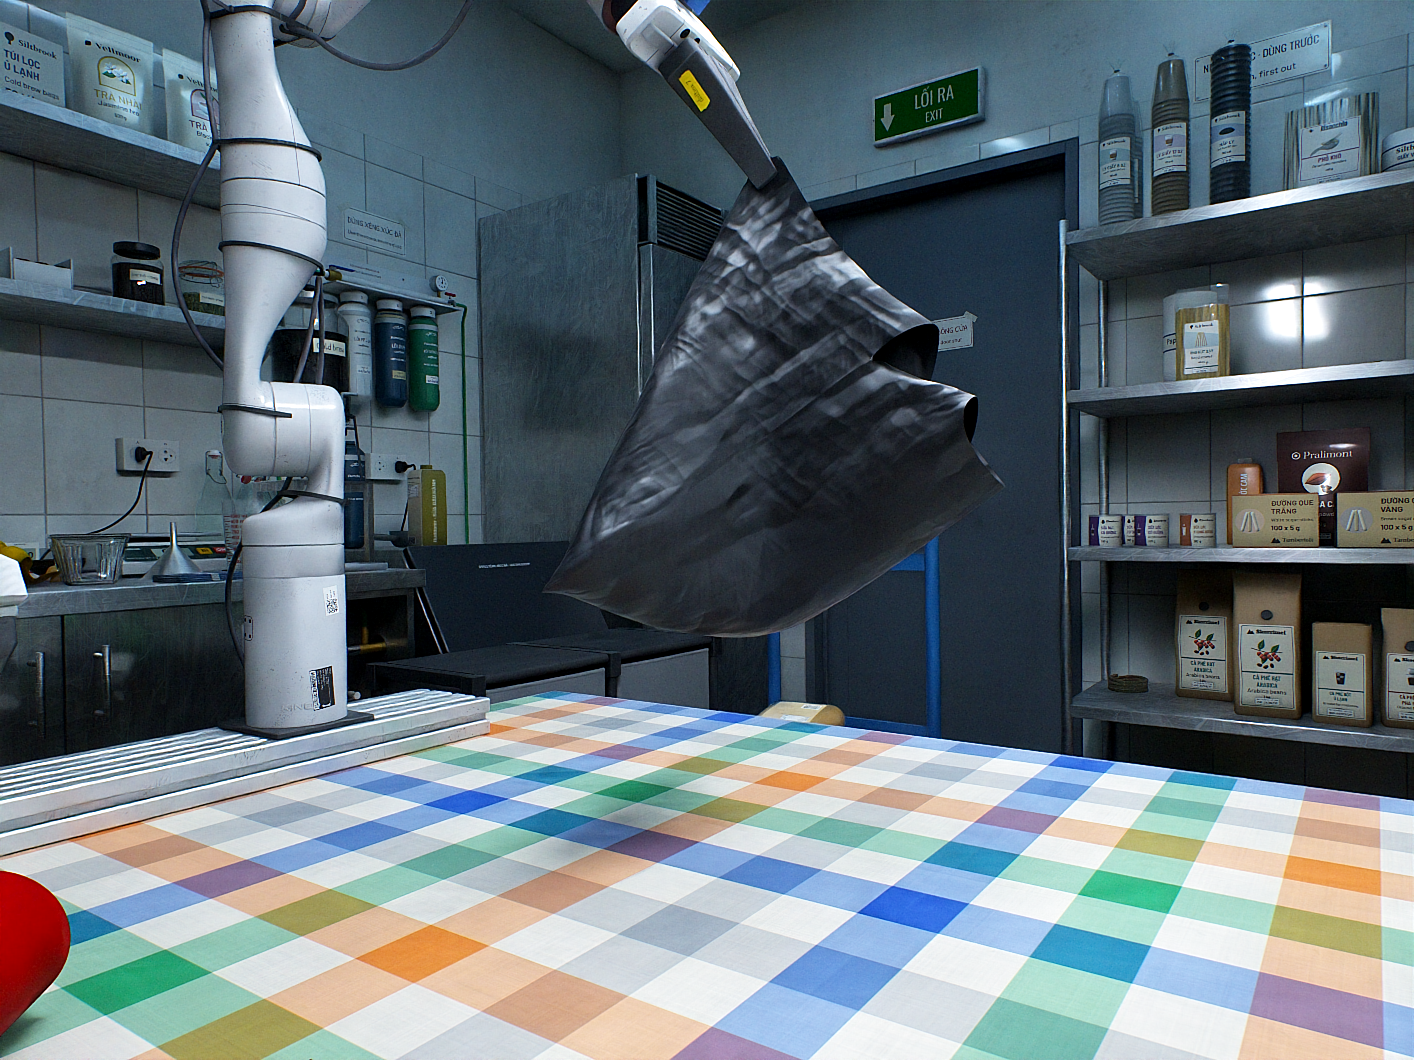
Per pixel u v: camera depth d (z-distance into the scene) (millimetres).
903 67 2964
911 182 2956
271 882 625
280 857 672
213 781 815
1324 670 2044
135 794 764
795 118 3187
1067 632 2283
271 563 886
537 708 1200
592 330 2748
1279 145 2397
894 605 3103
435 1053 420
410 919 562
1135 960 498
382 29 2753
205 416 2328
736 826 722
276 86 865
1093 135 2647
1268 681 2114
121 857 680
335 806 792
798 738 1012
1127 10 2593
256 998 472
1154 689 2474
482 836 709
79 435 2104
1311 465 2216
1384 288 2281
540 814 760
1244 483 2345
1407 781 2278
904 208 3055
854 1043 422
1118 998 459
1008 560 2885
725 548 667
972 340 2934
